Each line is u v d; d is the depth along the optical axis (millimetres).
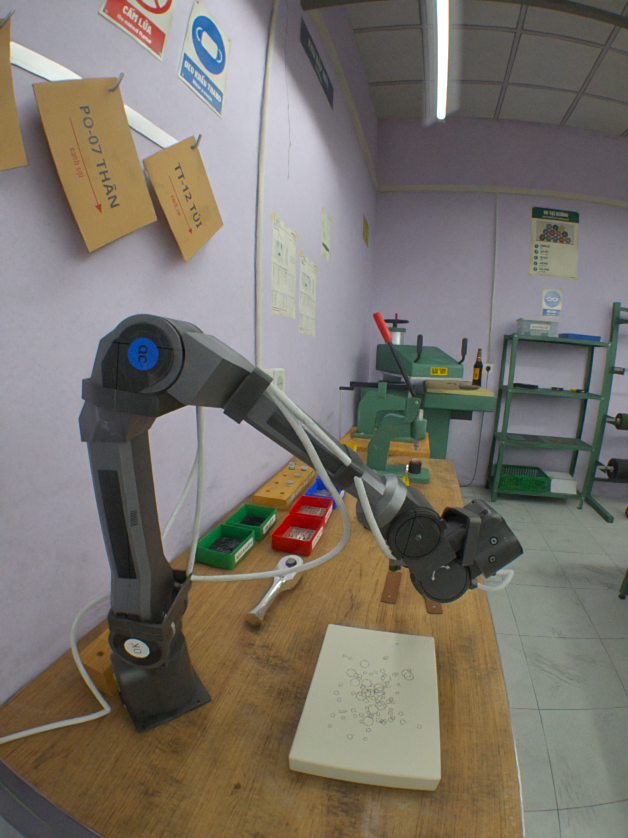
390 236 2845
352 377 2367
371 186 2542
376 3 1310
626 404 2653
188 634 463
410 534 304
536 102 2032
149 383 240
